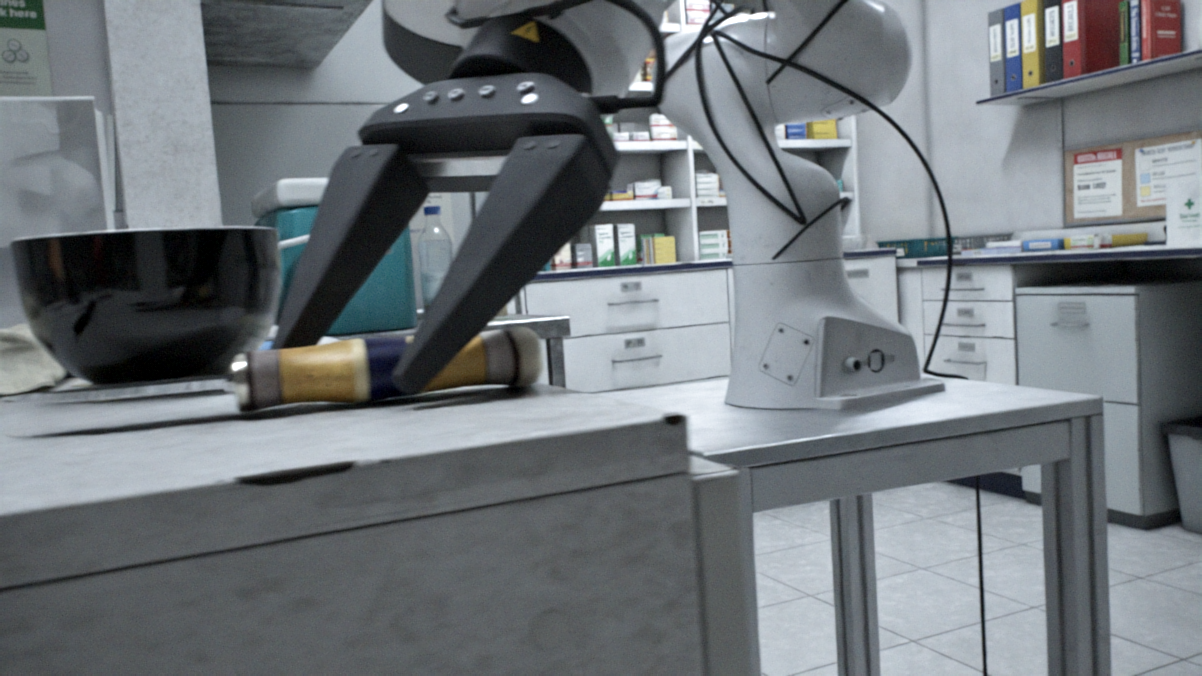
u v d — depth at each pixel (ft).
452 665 0.917
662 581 1.007
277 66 6.593
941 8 14.872
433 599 0.906
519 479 0.937
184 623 0.818
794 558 10.408
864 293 13.098
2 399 1.639
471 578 0.921
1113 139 12.528
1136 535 10.449
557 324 5.640
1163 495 10.686
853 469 2.720
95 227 2.907
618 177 13.116
